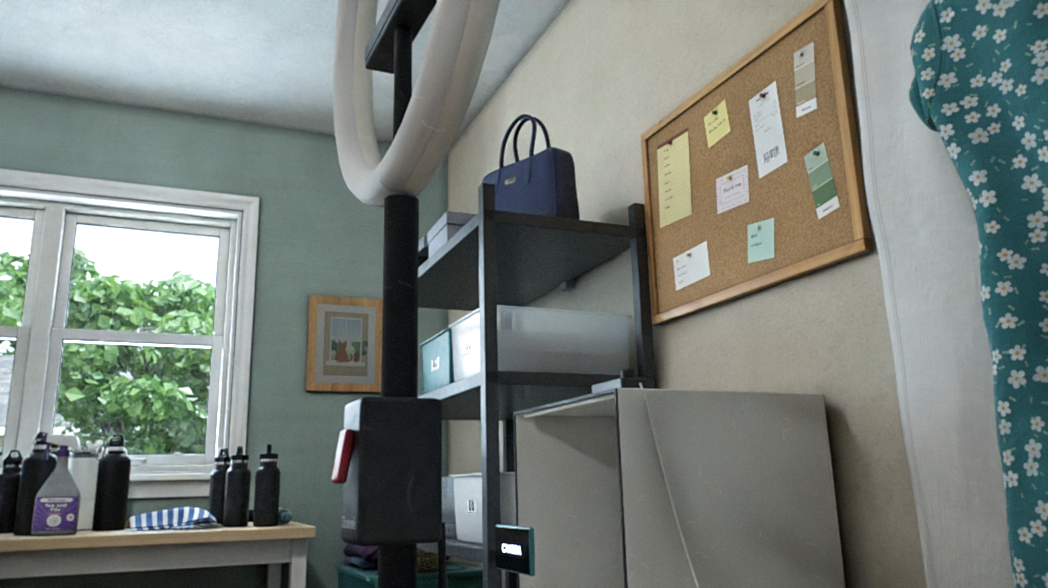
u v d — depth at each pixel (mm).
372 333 3226
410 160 464
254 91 2983
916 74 990
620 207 2085
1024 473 833
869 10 1200
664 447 1203
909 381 1083
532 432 1550
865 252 1310
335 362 3143
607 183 2160
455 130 452
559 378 1740
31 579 2609
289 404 3050
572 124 2389
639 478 1175
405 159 465
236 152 3190
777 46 1537
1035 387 826
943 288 1046
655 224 1896
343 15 659
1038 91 855
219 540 2237
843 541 1319
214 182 3129
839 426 1344
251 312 3057
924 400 1054
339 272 3244
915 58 993
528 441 1543
